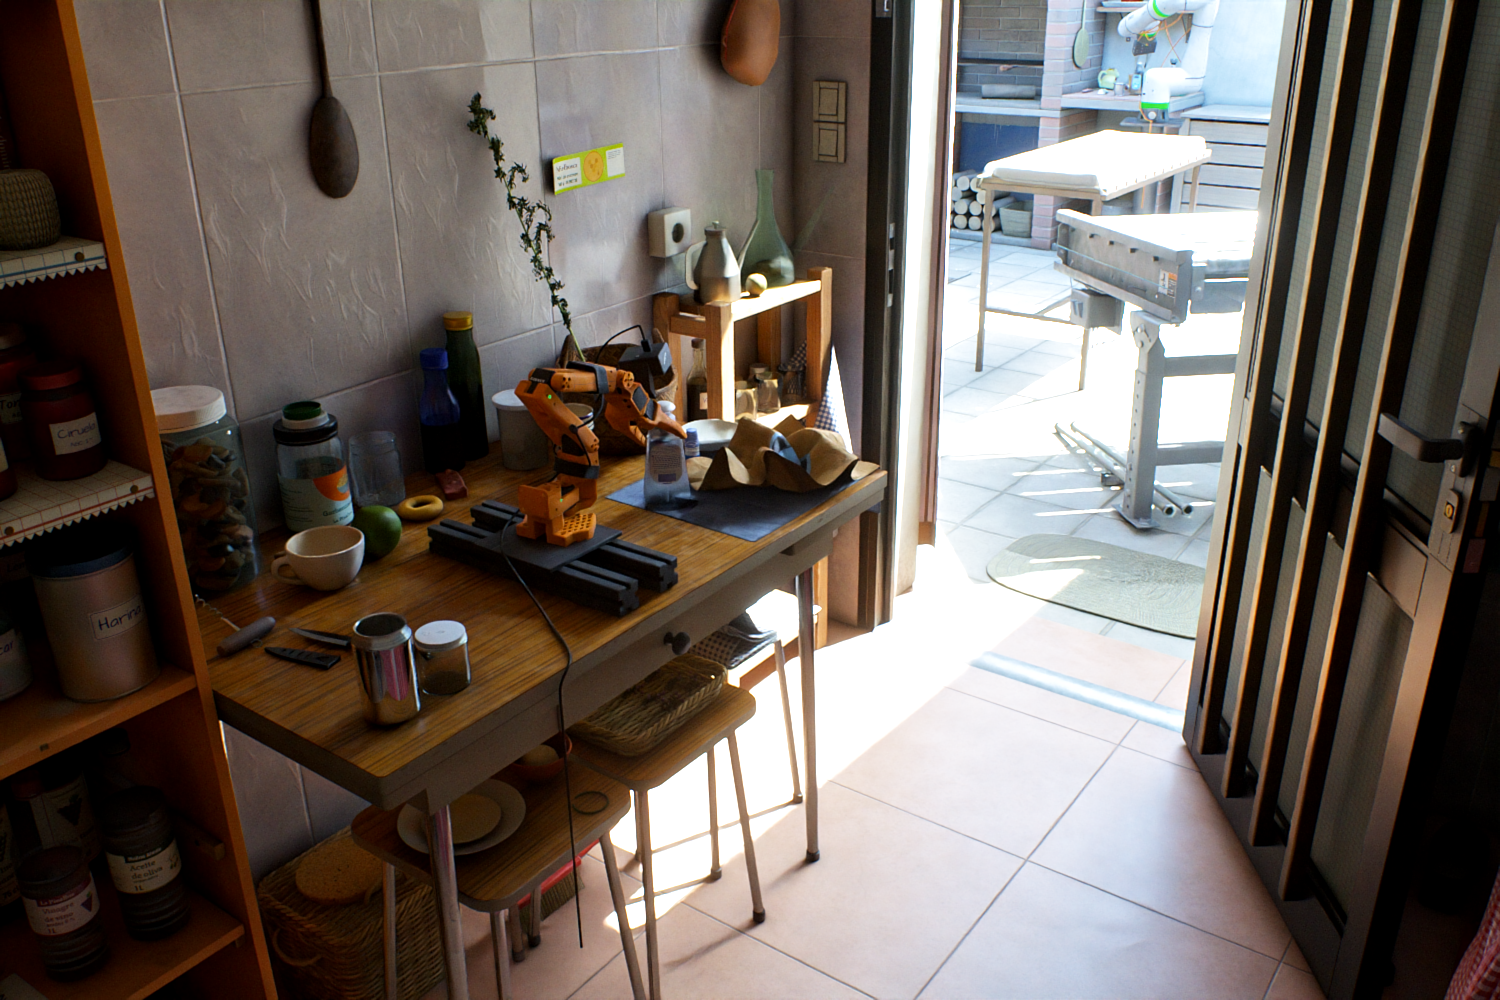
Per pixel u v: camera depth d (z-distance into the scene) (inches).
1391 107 68.26
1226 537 96.09
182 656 57.73
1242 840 92.74
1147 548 141.15
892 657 119.81
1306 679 83.75
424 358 80.64
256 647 62.45
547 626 64.12
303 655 61.24
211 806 61.30
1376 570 72.24
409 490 80.99
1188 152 207.65
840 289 113.41
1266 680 90.39
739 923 86.82
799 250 114.64
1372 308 74.18
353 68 73.57
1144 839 94.50
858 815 97.69
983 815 97.47
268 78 69.34
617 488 80.86
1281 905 85.80
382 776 52.38
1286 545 86.76
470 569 70.28
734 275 99.71
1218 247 141.56
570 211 90.70
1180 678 115.59
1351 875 77.47
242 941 64.07
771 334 112.02
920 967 82.77
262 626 63.07
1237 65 269.83
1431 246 65.68
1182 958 83.12
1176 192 264.88
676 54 96.10
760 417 107.21
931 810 98.14
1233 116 253.23
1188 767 102.84
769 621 88.67
